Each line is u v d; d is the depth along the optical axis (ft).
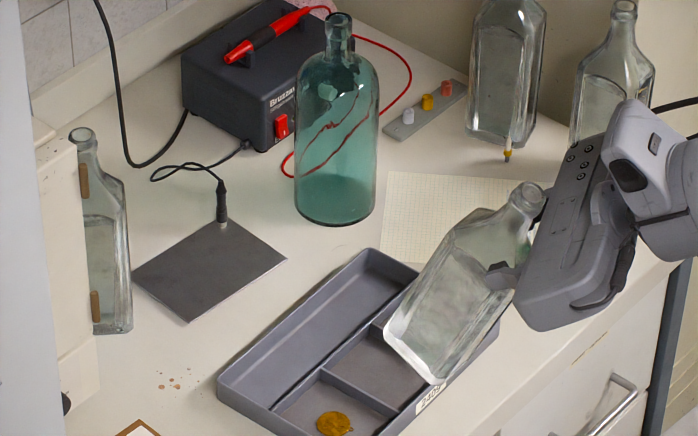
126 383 6.186
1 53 3.051
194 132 7.163
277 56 7.062
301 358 6.265
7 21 3.028
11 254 3.300
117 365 6.246
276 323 6.405
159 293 6.471
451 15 7.467
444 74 7.460
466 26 7.441
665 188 4.787
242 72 6.985
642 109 4.872
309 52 7.084
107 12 7.157
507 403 6.182
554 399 6.759
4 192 3.211
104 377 6.204
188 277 6.533
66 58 7.092
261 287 6.535
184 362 6.261
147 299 6.482
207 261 6.595
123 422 6.058
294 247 6.691
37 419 3.582
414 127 7.165
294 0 7.509
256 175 6.981
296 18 7.150
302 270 6.603
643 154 4.789
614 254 4.899
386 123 7.223
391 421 6.057
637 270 6.631
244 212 6.826
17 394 3.497
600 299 4.786
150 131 7.163
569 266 4.904
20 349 3.443
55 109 7.090
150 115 7.236
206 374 6.222
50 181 5.427
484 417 6.104
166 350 6.301
